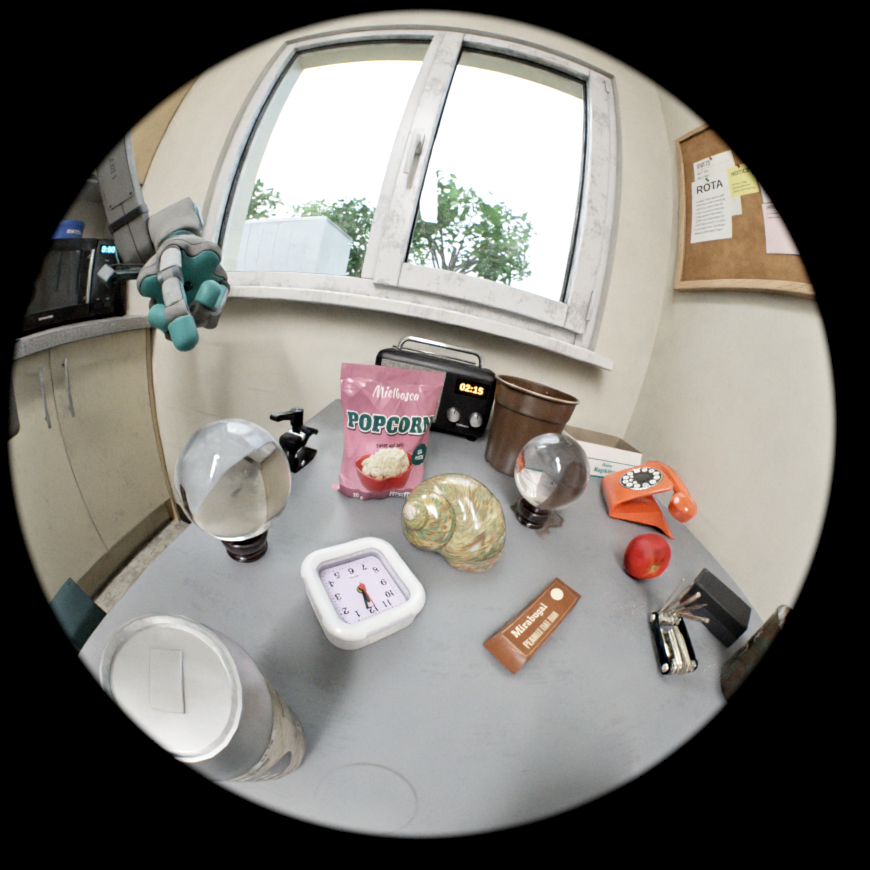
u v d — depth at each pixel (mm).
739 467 291
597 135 390
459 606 213
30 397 201
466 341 632
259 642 139
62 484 329
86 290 378
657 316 561
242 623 147
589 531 345
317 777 61
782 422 198
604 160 422
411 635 179
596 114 354
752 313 257
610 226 514
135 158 301
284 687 114
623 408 661
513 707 124
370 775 70
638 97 264
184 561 173
